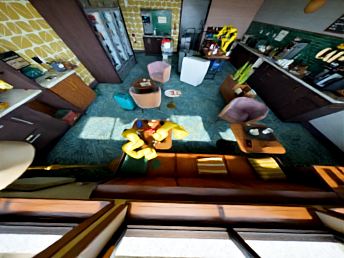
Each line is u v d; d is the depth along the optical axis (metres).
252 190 0.836
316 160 1.803
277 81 2.511
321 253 0.562
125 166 1.139
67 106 1.953
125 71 3.492
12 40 1.501
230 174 1.229
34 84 1.434
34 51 1.745
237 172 1.237
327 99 1.688
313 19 2.297
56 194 0.834
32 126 1.465
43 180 1.066
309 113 1.954
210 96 2.993
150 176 1.176
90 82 2.982
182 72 3.229
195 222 0.623
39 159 1.609
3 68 1.172
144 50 5.366
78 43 2.200
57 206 0.649
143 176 1.109
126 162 1.166
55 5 1.669
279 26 3.031
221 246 0.566
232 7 3.813
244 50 3.771
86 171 1.557
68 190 0.956
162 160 1.303
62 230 0.555
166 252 0.545
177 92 2.179
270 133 1.298
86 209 0.644
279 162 1.282
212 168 1.215
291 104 2.187
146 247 0.554
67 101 1.964
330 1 2.060
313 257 0.552
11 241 0.552
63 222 0.579
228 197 0.799
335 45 1.952
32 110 1.453
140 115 2.381
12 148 0.450
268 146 1.113
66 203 0.660
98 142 1.886
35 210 0.633
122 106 2.379
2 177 0.397
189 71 3.034
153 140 1.141
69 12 1.743
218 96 3.008
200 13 5.799
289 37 2.749
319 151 1.923
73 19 1.828
